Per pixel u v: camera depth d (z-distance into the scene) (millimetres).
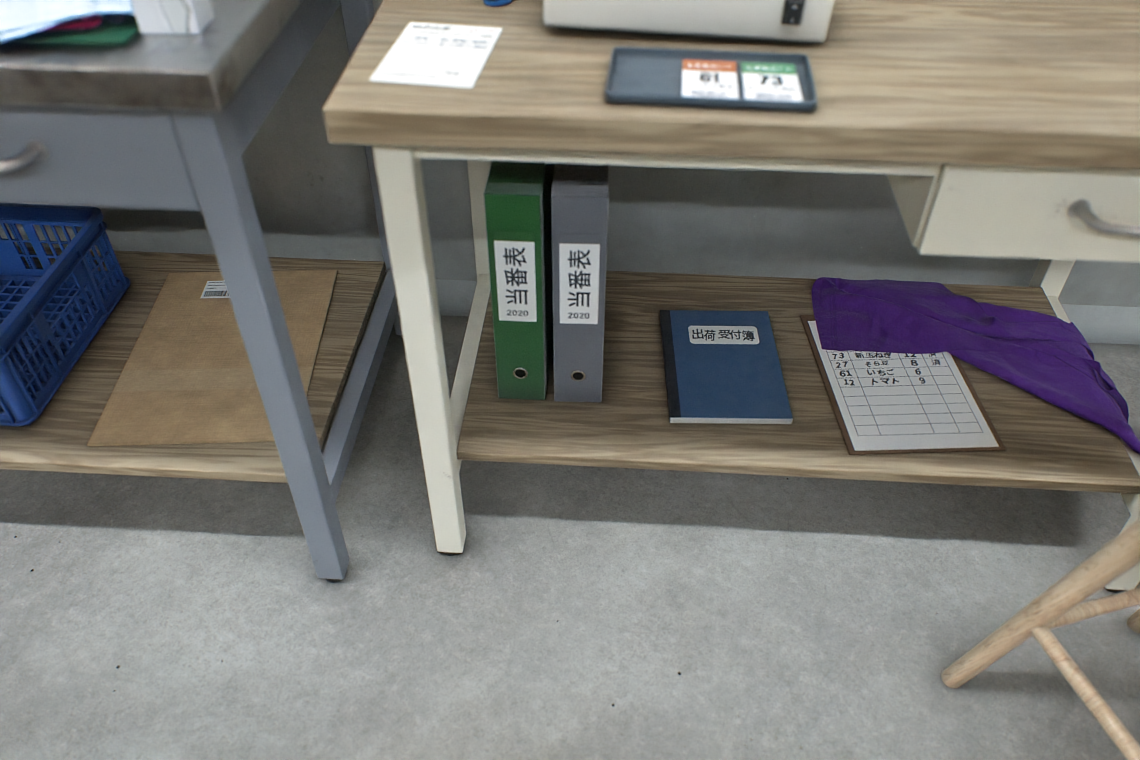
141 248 1790
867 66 943
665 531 1457
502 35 999
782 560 1416
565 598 1365
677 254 1718
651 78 916
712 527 1463
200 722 1224
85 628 1328
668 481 1533
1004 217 956
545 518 1475
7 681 1267
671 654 1298
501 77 923
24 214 1524
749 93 885
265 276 1014
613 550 1429
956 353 1471
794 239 1680
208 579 1389
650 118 861
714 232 1680
